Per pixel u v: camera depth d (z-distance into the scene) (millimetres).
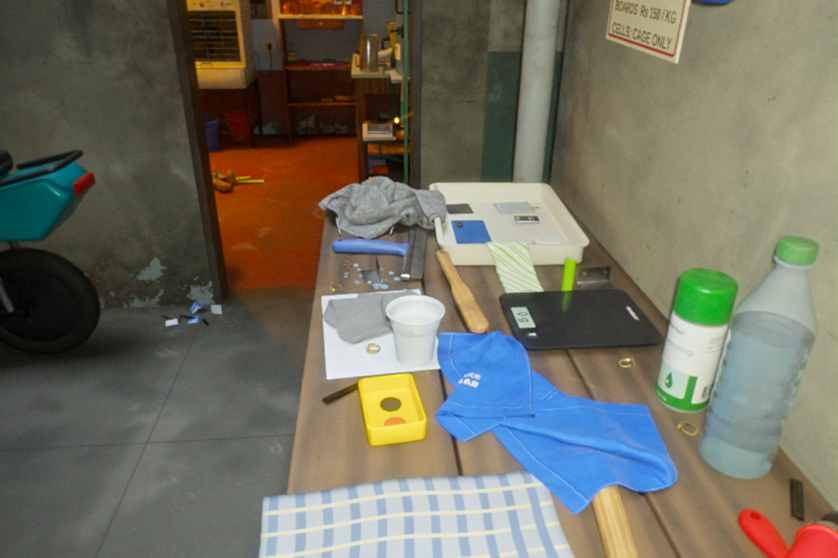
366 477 672
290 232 3427
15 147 2317
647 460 677
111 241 2515
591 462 660
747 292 784
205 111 5327
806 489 663
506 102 2405
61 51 2185
